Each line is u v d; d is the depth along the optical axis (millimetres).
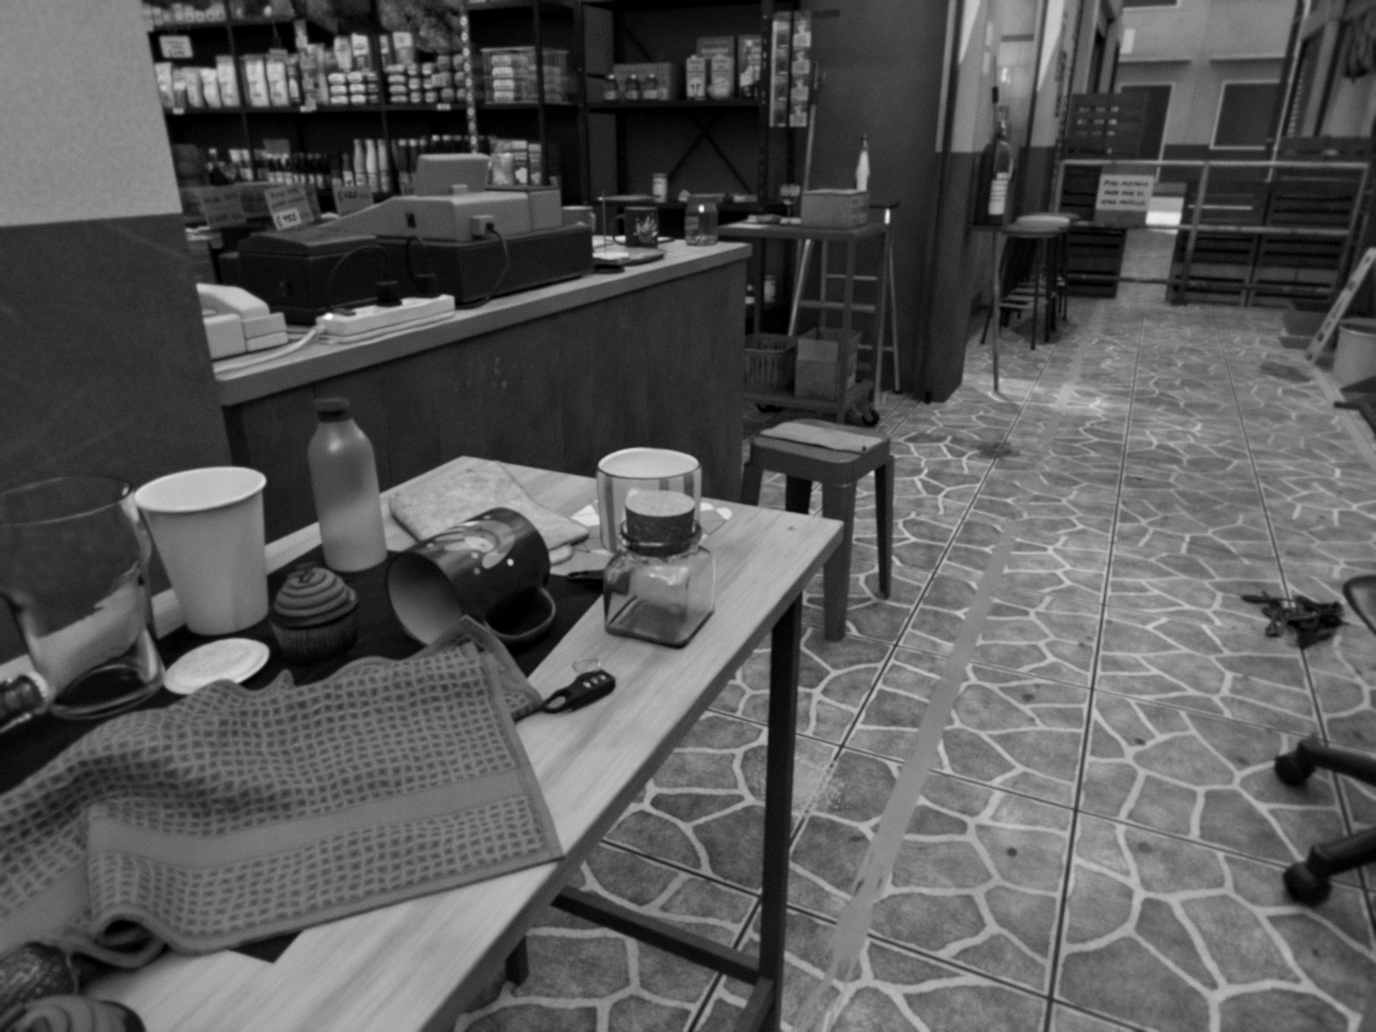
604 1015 1314
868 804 1730
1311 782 1790
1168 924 1467
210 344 1129
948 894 1525
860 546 2819
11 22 643
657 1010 1322
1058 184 6939
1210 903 1507
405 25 3777
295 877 478
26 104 660
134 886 438
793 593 809
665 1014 1316
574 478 1047
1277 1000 1338
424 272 1382
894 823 1681
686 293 2126
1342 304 4961
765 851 1058
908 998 1340
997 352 4463
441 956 437
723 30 4327
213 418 838
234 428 1113
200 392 822
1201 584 2582
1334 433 3898
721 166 4554
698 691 646
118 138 721
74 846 485
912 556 2752
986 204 3994
